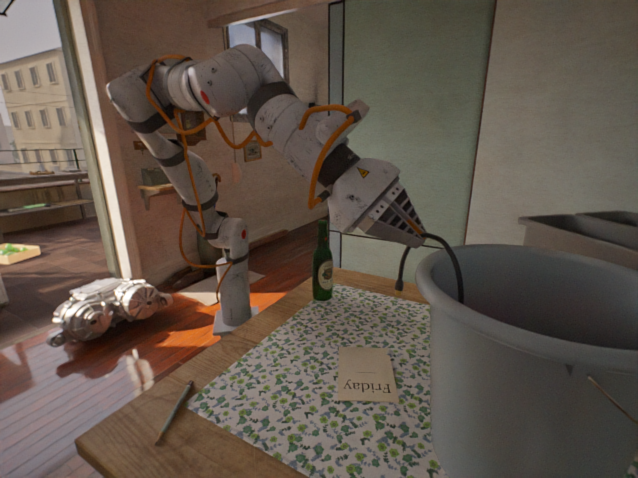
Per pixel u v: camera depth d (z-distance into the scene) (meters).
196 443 0.479
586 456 0.304
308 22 4.091
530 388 0.298
